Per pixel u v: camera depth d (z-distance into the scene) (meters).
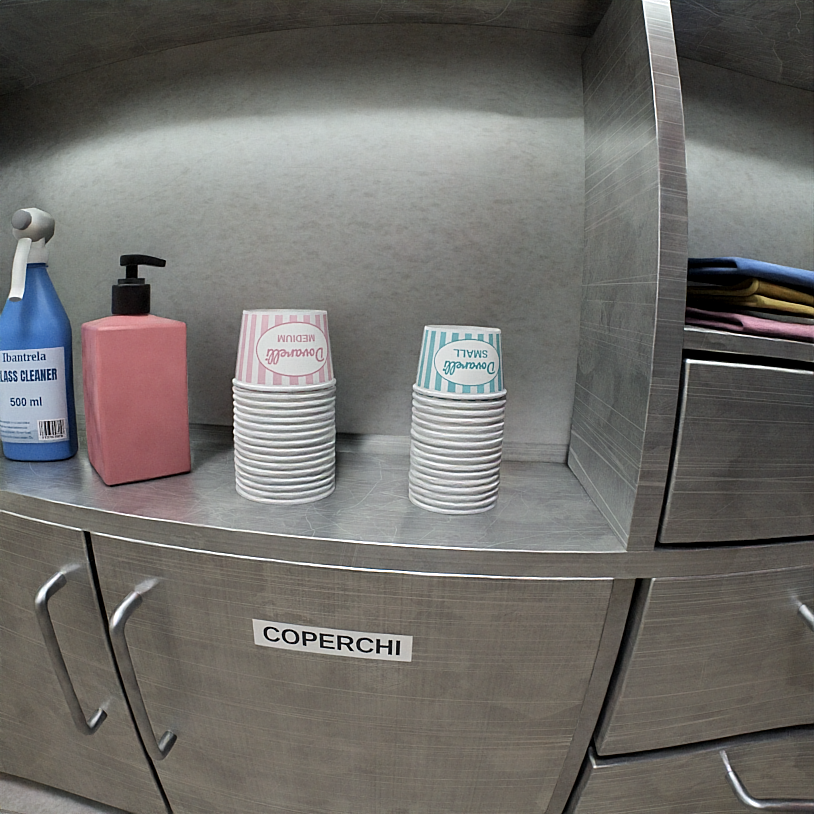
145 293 0.421
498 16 0.426
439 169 0.481
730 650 0.340
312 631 0.358
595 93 0.411
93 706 0.401
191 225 0.507
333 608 0.354
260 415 0.387
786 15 0.316
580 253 0.485
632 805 0.377
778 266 0.304
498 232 0.487
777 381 0.303
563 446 0.524
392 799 0.389
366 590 0.349
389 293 0.505
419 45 0.458
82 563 0.367
